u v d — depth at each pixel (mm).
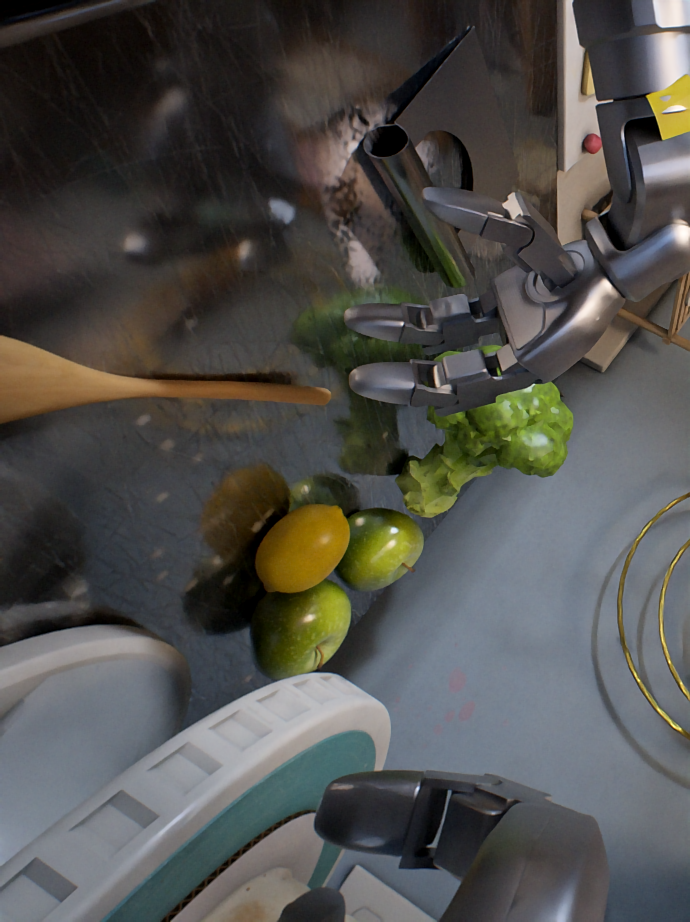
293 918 181
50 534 328
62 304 284
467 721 663
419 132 420
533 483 830
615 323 984
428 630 708
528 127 549
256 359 393
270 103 327
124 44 261
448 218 337
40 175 256
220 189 323
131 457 347
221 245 337
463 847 213
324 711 336
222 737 294
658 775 660
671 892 607
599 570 777
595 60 341
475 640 709
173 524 394
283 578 455
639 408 923
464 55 433
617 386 940
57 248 272
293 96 336
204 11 281
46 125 251
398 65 390
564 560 777
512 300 407
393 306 407
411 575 739
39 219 262
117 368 318
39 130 250
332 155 376
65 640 346
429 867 222
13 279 264
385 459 581
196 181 311
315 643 496
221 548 441
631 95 337
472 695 677
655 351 990
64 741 343
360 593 652
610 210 406
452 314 412
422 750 642
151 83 275
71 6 244
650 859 619
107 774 359
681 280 831
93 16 249
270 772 306
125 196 286
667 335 927
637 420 911
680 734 686
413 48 394
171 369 344
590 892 172
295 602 488
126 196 286
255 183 339
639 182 352
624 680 709
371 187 414
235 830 299
